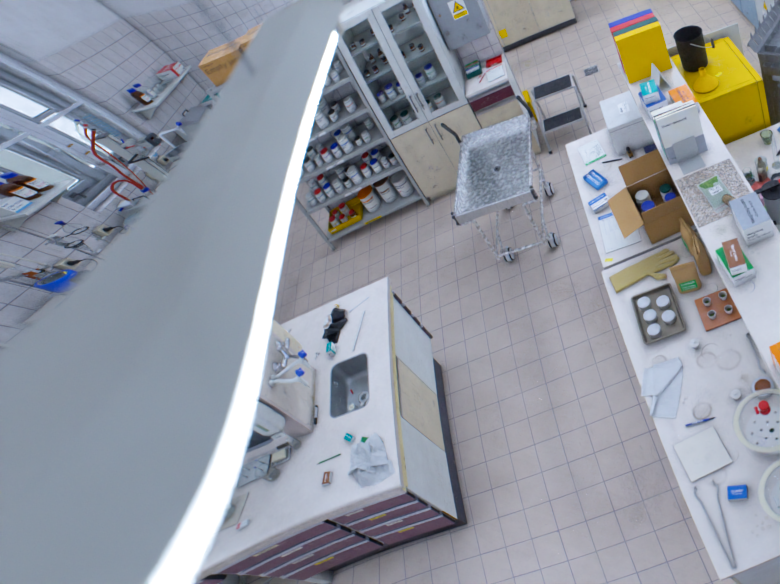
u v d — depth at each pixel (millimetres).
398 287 4820
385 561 3156
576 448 3673
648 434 3697
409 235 5248
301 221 5670
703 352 3037
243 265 423
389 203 5392
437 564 3134
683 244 3537
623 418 3794
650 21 3781
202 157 515
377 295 3575
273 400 2676
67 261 4171
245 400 375
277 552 2643
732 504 2477
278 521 2539
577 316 4400
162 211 457
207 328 368
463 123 5156
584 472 3551
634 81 3904
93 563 272
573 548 3195
